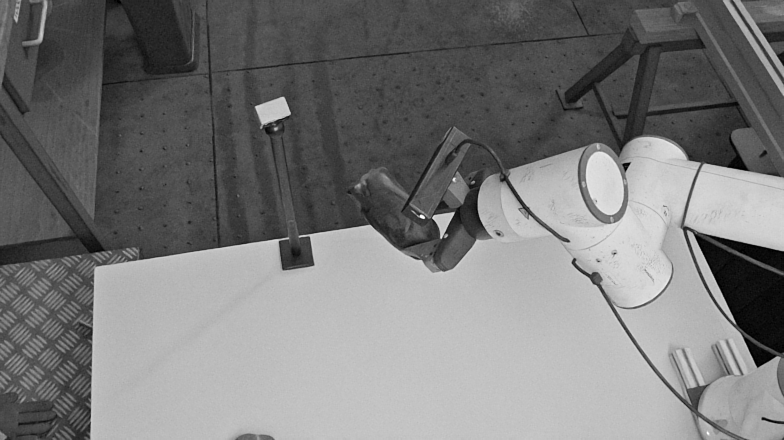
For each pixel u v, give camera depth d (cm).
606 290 68.1
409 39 252.1
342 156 221.3
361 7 259.7
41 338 151.5
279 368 108.4
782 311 162.4
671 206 68.9
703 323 117.7
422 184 69.4
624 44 183.3
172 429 102.1
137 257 164.1
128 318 111.1
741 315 179.0
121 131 220.7
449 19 259.4
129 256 164.0
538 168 63.8
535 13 264.5
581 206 59.5
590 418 107.5
